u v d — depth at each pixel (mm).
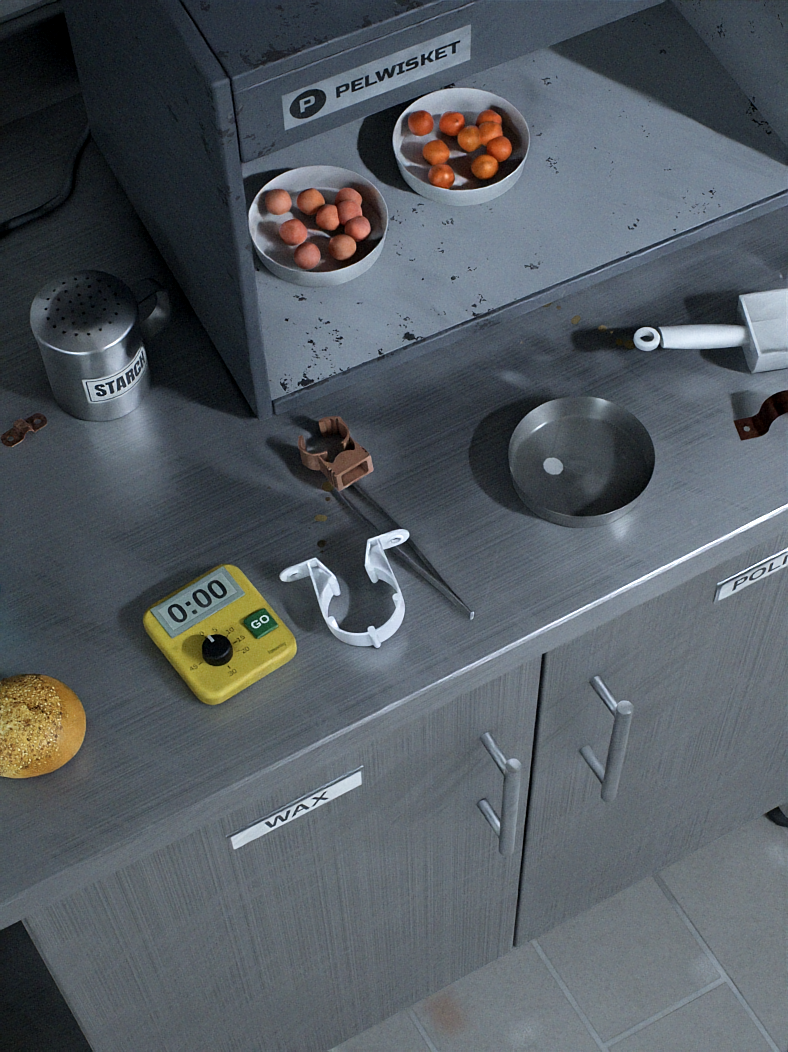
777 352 1465
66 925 1413
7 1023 1993
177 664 1372
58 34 1564
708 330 1472
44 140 1606
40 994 2006
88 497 1454
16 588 1420
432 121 1551
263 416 1466
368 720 1375
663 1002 2198
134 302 1423
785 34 1489
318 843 1530
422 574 1417
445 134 1566
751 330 1474
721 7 1561
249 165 1560
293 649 1379
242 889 1527
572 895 1992
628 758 1738
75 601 1415
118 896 1418
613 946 2228
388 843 1607
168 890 1455
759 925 2236
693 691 1683
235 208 1259
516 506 1445
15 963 2021
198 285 1456
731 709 1773
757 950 2223
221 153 1212
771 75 1535
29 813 1342
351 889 1651
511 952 2226
